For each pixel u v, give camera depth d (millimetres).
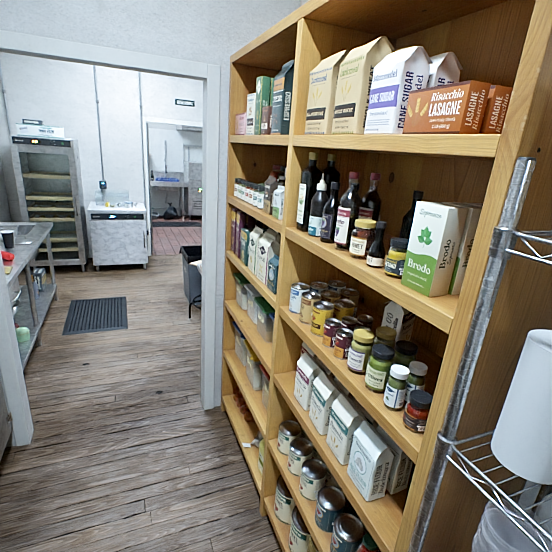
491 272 584
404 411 925
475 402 796
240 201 2032
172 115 5671
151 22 1844
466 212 790
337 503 1386
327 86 1158
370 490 1085
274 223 1563
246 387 2199
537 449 598
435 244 802
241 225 2118
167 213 9034
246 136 1831
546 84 569
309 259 1550
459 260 831
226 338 2549
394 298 888
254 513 2005
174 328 3906
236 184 2160
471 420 814
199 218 9641
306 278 1577
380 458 1062
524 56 574
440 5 1041
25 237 3454
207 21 1933
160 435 2481
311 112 1251
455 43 1138
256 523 1953
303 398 1457
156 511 1973
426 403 877
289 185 1405
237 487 2150
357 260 1077
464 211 787
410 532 887
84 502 1990
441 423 776
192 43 1941
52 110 5092
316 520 1420
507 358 785
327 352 1238
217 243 2364
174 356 3401
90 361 3225
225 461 2319
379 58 999
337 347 1197
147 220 6039
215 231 2318
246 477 2219
